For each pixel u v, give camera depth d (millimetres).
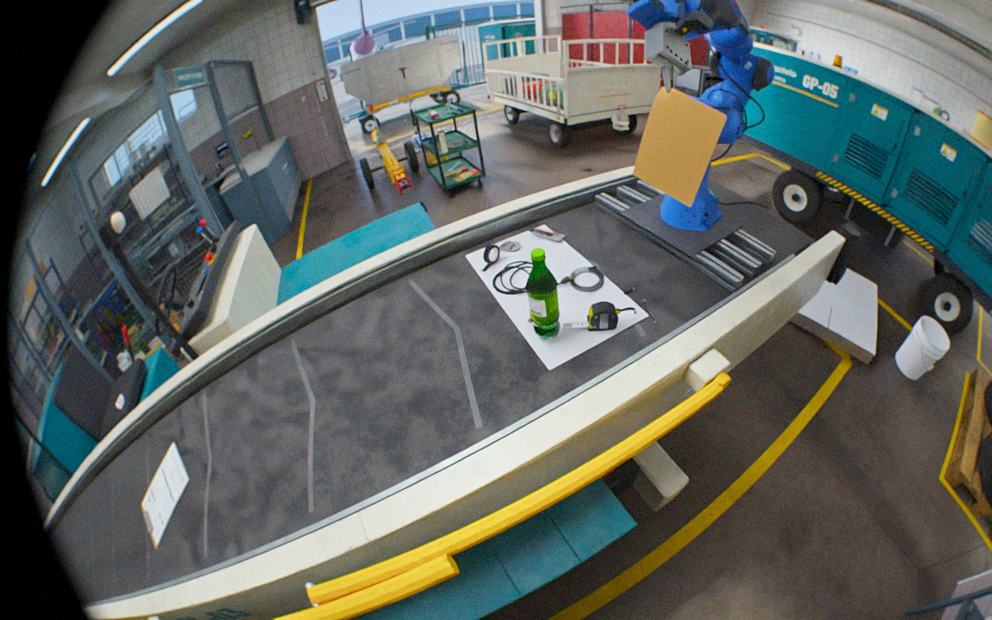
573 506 779
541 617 1068
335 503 524
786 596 1023
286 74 3098
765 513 1304
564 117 3498
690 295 884
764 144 2699
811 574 1065
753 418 1638
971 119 3235
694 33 579
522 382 721
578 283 920
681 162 619
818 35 5599
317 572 416
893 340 1925
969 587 584
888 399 1615
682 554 1226
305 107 3665
